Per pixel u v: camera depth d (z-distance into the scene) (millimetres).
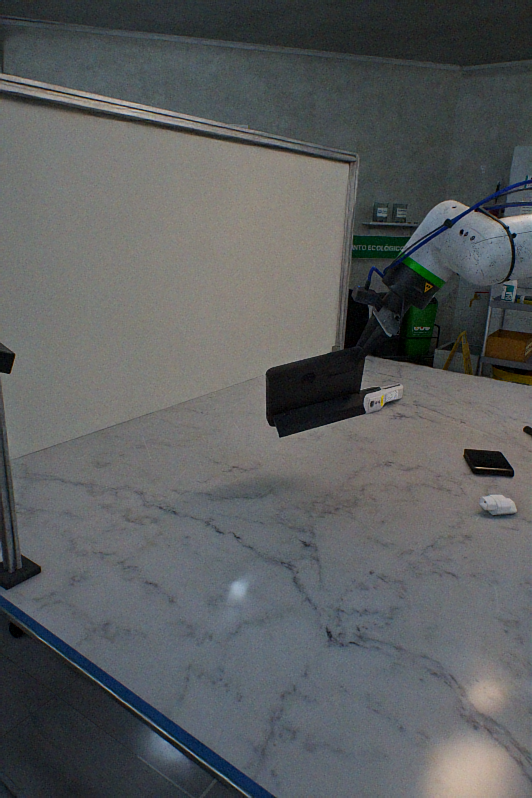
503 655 767
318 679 716
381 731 646
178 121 1442
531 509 1162
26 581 880
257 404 1735
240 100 4430
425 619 830
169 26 3966
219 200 1670
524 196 4287
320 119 4604
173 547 984
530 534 1068
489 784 590
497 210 4792
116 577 898
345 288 2356
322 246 2193
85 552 960
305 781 586
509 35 3881
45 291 1274
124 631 784
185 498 1152
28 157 1177
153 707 668
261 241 1875
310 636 788
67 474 1236
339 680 715
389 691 702
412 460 1375
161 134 1444
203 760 652
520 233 896
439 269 1029
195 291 1670
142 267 1487
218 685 701
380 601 865
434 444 1479
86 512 1085
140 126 1387
